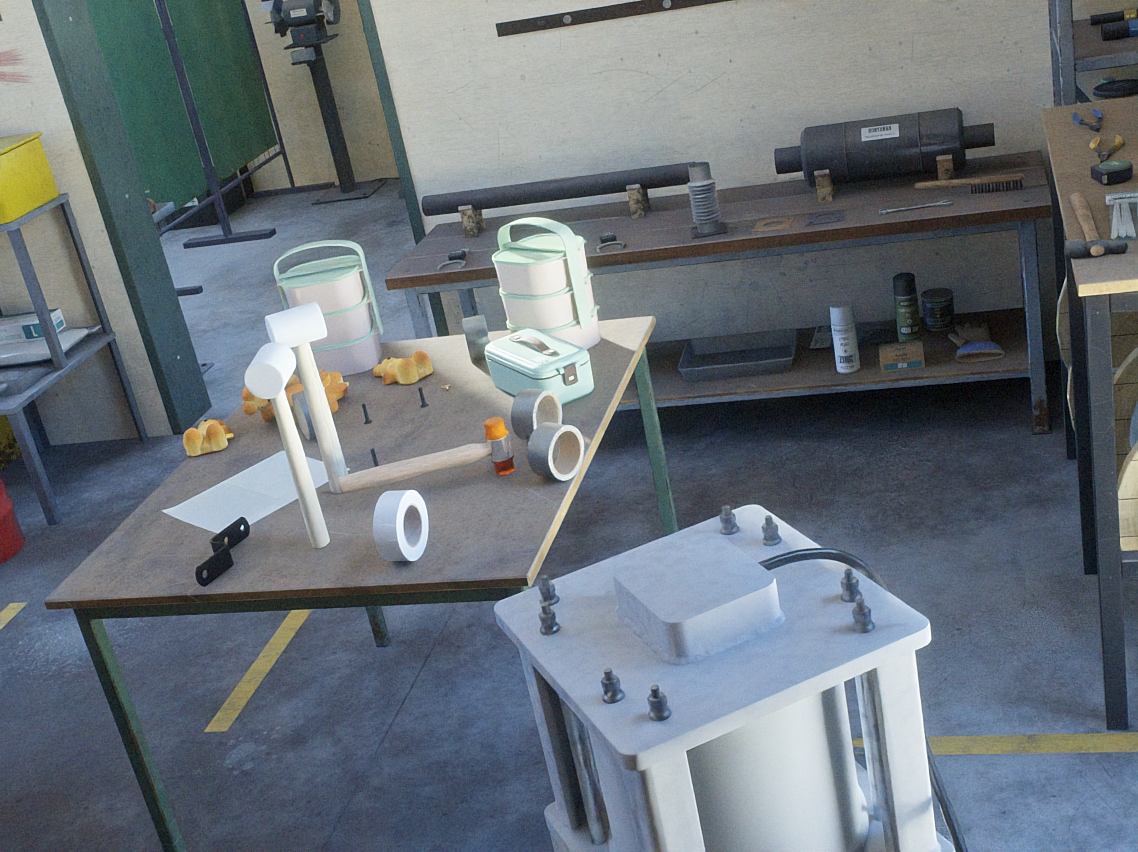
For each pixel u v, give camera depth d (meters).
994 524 3.712
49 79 4.860
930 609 3.418
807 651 1.830
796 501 4.017
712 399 4.287
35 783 3.455
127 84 7.022
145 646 3.959
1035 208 3.819
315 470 2.805
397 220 7.575
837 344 4.199
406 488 2.655
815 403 4.574
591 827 2.116
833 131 4.154
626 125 4.506
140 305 5.158
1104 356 2.588
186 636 3.967
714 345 4.550
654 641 1.900
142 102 7.124
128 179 5.134
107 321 5.170
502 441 2.600
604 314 4.794
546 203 4.672
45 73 4.853
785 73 4.335
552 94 4.514
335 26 8.167
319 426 2.633
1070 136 3.350
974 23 4.162
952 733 2.994
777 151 4.238
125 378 5.250
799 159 4.214
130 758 2.674
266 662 3.761
